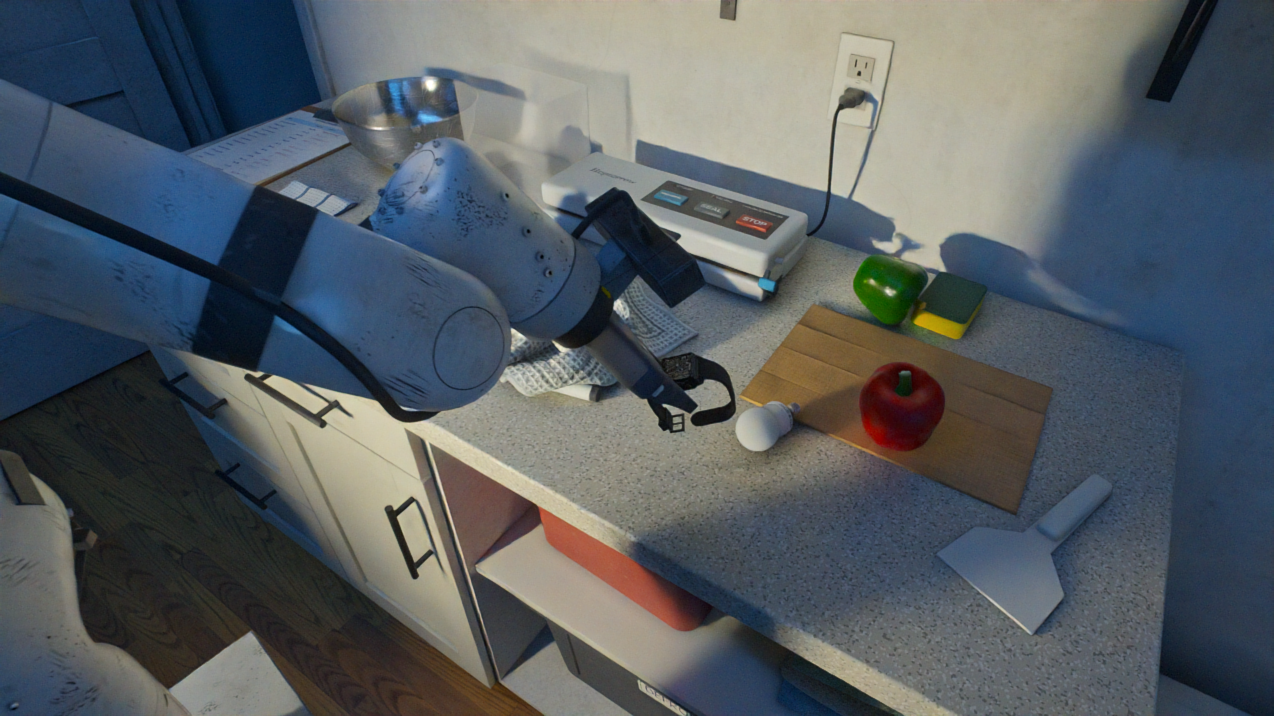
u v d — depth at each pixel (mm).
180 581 1589
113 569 1609
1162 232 799
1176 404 768
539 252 418
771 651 973
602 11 1049
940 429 730
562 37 1116
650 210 940
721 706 914
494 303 355
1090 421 746
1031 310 903
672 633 992
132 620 1512
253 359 285
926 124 880
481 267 403
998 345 846
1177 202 774
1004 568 601
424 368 326
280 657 1455
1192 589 1032
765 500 661
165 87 1949
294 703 608
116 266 266
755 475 684
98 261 263
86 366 2087
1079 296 892
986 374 799
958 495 667
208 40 2126
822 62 909
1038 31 759
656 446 712
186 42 1990
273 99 2369
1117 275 852
